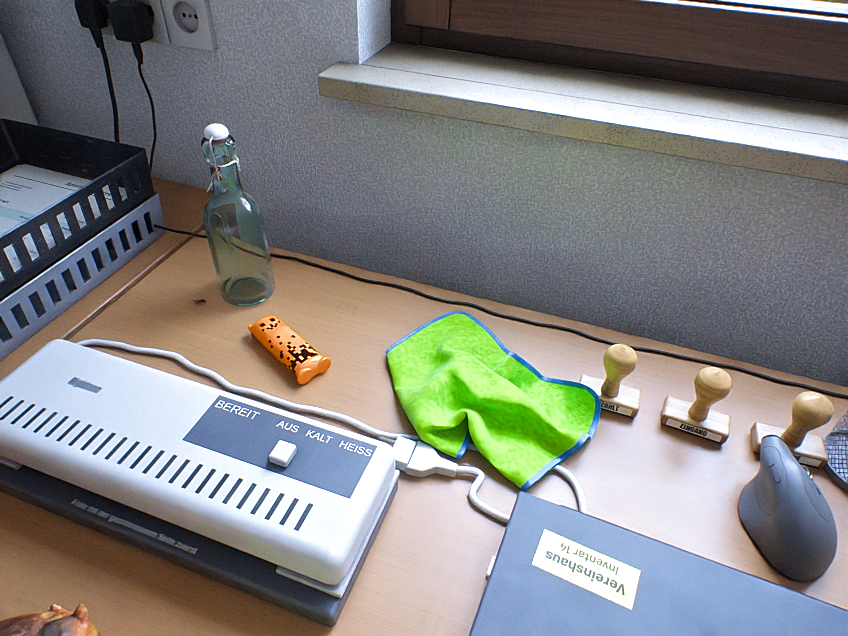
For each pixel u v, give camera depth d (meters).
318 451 0.479
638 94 0.707
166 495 0.448
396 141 0.816
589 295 0.859
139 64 0.837
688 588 0.441
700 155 0.631
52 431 0.488
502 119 0.683
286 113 0.850
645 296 0.827
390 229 0.911
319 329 0.694
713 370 0.552
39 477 0.508
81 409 0.506
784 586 0.477
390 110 0.791
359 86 0.720
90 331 0.682
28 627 0.361
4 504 0.514
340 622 0.448
